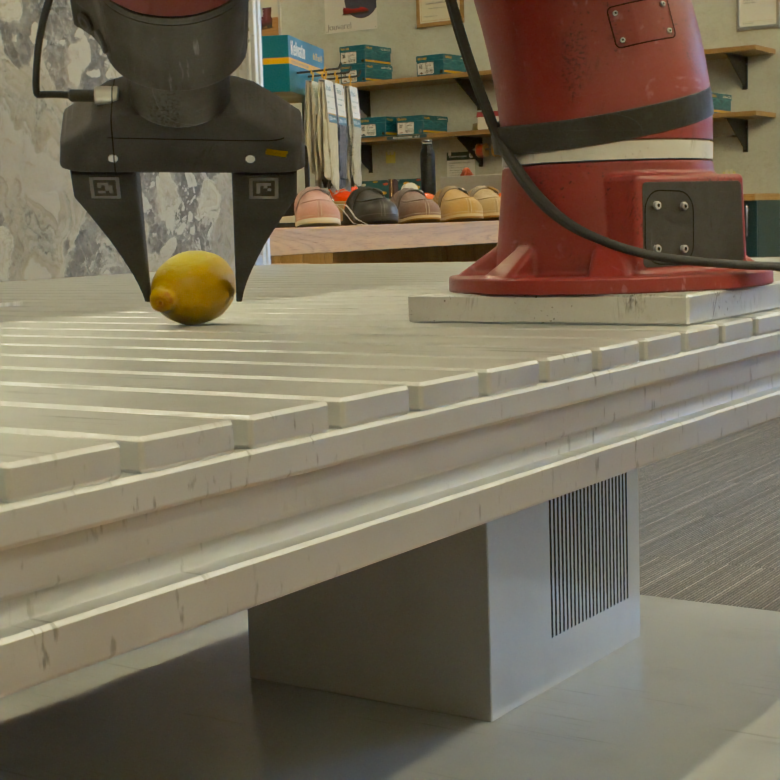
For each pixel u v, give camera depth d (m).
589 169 0.916
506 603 1.701
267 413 0.524
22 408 0.560
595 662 1.899
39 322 1.115
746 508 4.032
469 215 3.778
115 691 1.844
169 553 0.514
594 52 0.911
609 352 0.746
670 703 1.731
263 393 0.584
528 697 1.753
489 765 1.553
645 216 0.899
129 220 0.939
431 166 7.391
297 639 1.830
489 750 1.597
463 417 0.632
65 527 0.445
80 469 0.450
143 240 0.959
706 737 1.615
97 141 0.875
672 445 0.840
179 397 0.579
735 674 1.831
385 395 0.583
